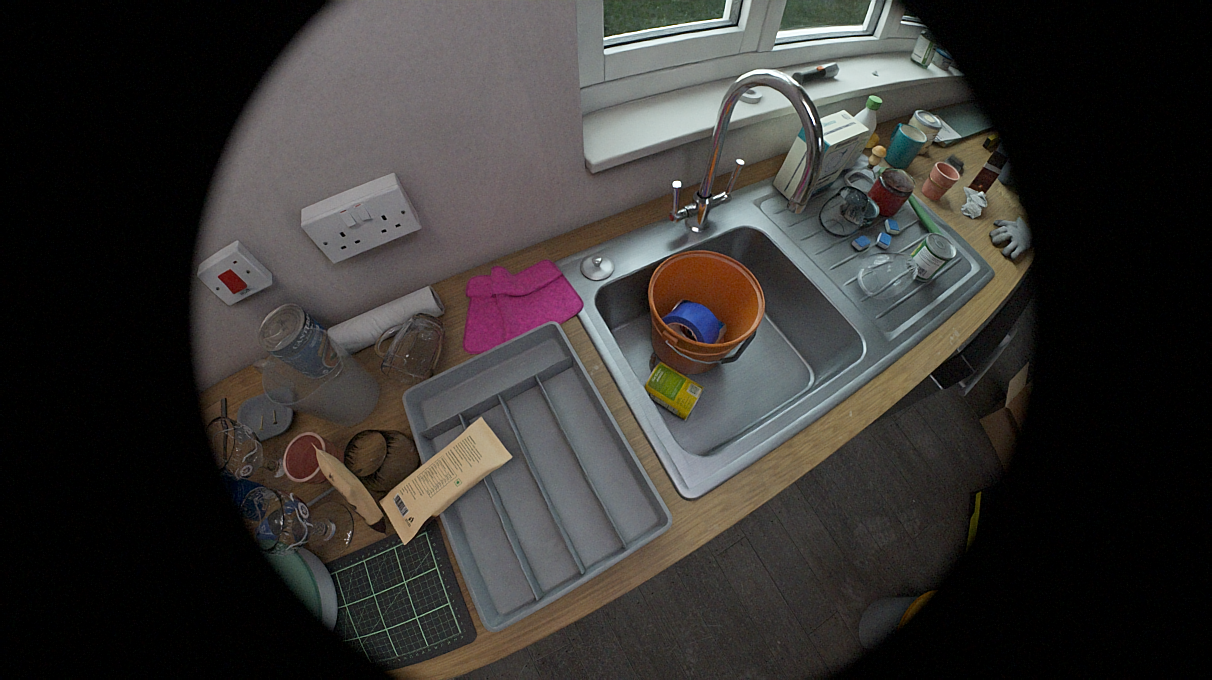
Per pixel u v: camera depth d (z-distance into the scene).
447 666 0.400
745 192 0.852
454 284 0.712
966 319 0.677
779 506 1.312
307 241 0.514
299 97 0.369
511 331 0.642
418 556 0.469
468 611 0.438
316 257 0.542
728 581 1.188
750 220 0.804
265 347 0.515
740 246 0.843
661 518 0.494
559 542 0.485
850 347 0.685
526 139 0.576
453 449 0.488
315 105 0.387
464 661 0.405
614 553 0.473
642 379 0.792
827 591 1.153
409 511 0.445
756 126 0.812
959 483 1.319
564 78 0.526
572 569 0.468
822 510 1.299
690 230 0.782
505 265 0.737
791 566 1.203
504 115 0.527
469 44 0.428
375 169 0.491
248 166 0.388
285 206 0.457
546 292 0.700
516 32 0.443
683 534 0.494
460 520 0.495
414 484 0.460
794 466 0.540
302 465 0.483
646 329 0.856
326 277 0.578
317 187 0.464
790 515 1.294
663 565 0.473
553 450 0.550
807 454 0.549
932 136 0.915
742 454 0.548
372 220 0.506
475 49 0.436
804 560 1.212
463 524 0.493
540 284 0.696
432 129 0.490
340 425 0.564
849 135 0.711
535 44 0.467
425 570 0.460
